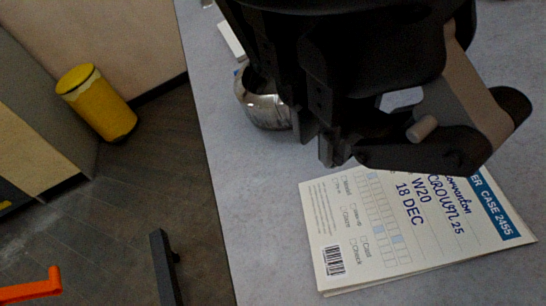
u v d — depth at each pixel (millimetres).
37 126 1847
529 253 214
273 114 357
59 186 2155
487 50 338
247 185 347
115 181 2029
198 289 1346
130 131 2292
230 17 143
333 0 58
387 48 79
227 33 572
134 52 2260
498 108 84
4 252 2015
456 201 253
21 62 1957
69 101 2047
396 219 262
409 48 74
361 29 82
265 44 121
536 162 249
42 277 1741
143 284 1465
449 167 88
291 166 341
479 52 341
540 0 354
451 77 81
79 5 1987
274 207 316
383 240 256
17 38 2014
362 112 139
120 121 2225
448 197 257
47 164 1956
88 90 2026
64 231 1914
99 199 1977
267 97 354
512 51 325
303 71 138
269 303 261
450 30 78
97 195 2009
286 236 292
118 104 2203
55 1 1939
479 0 393
